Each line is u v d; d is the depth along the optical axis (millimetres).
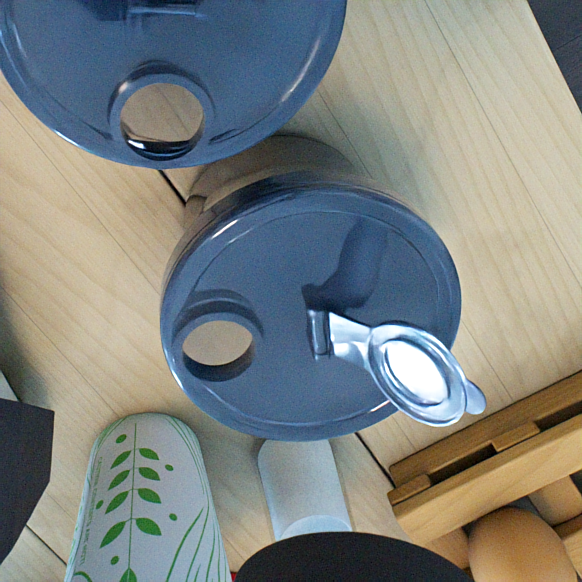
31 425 113
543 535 369
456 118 337
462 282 370
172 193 340
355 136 337
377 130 336
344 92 328
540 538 367
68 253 348
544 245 366
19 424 108
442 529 388
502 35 324
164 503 333
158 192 340
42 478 119
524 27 323
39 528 408
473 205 355
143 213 343
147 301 361
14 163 329
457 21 320
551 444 372
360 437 410
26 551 413
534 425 383
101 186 336
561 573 357
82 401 380
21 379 372
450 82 330
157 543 313
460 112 336
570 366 394
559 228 363
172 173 337
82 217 341
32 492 115
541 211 358
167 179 341
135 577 299
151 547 311
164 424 380
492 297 375
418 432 404
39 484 118
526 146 345
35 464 115
